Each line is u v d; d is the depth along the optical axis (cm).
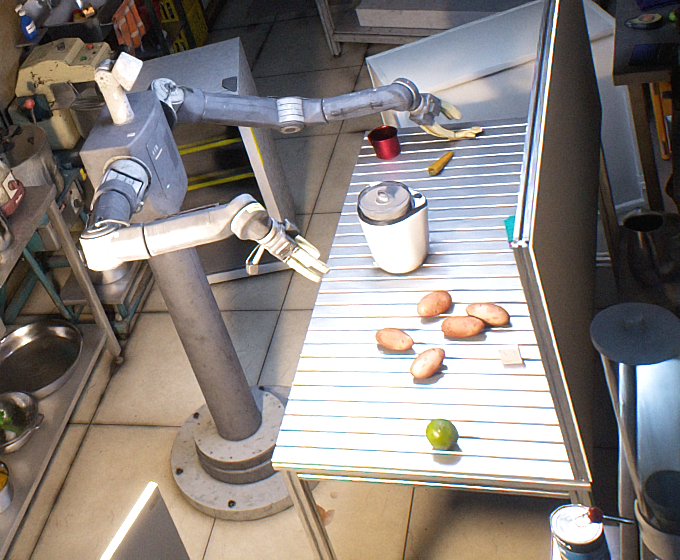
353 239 359.1
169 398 442.9
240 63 463.9
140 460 422.0
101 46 513.0
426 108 370.9
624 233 320.3
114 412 446.8
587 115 338.4
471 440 283.5
